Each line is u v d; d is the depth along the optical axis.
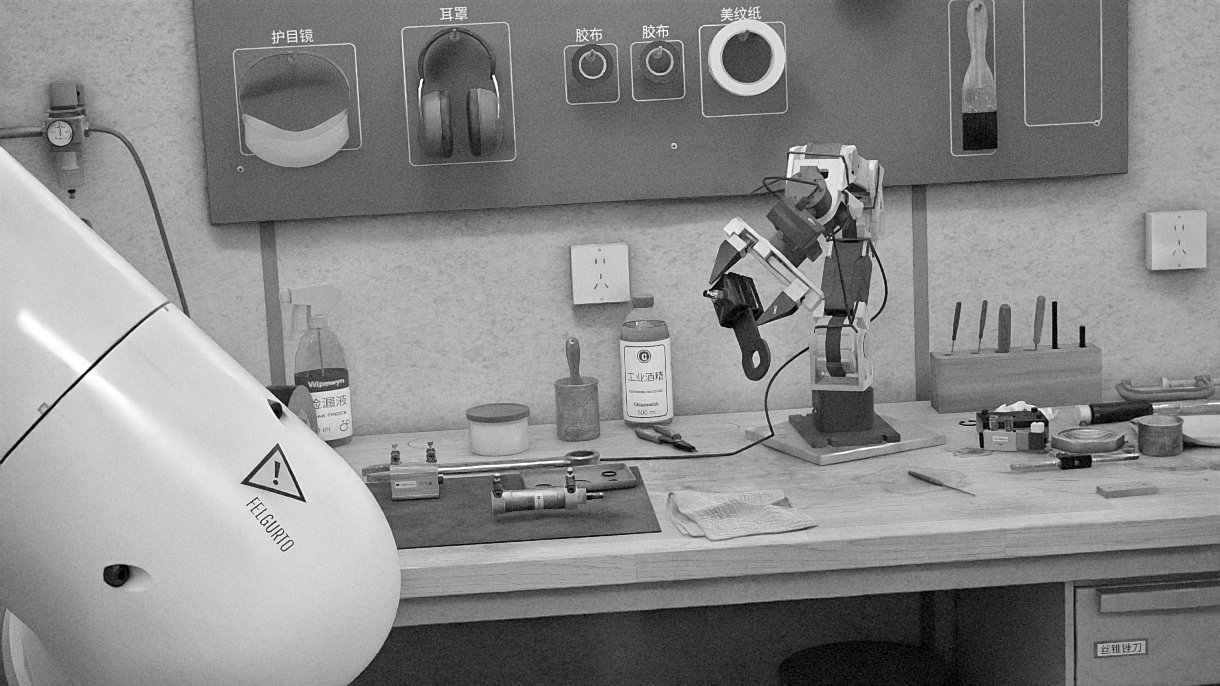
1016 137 3.383
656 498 2.956
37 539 0.650
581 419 3.290
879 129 3.365
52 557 0.651
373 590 0.669
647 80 3.325
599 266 3.372
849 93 3.351
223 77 3.277
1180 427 3.049
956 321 3.366
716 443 3.245
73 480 0.646
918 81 3.356
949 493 2.912
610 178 3.348
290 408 3.039
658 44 3.279
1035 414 3.211
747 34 3.270
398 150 3.316
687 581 2.754
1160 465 3.003
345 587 0.661
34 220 0.668
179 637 0.651
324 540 0.664
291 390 3.056
